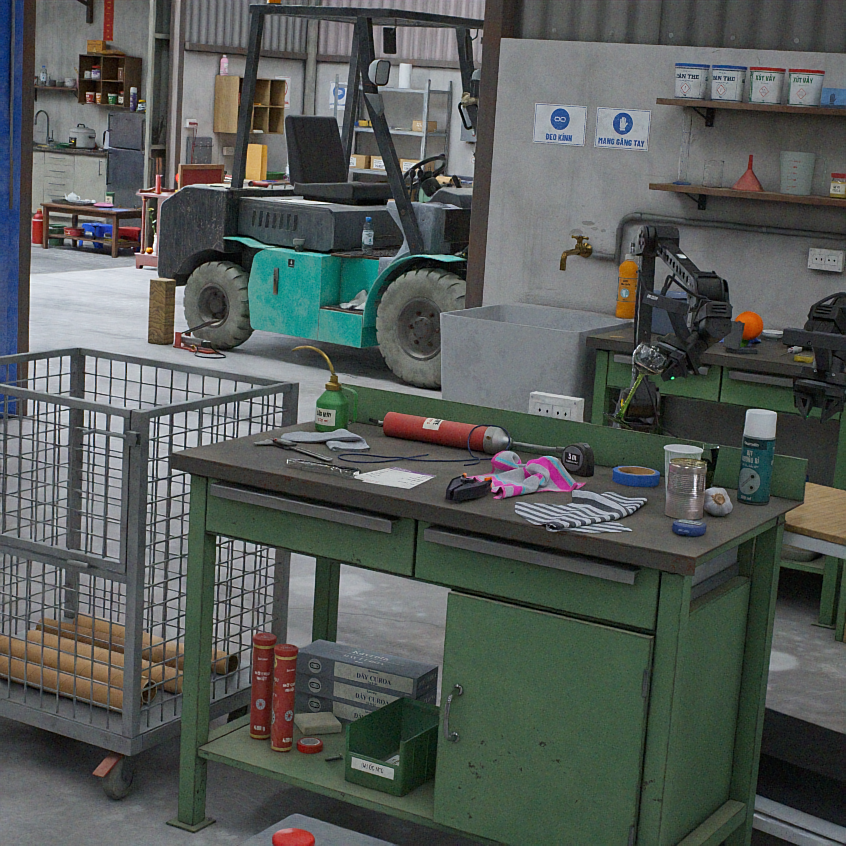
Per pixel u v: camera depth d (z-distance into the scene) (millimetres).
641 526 3331
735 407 6382
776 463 3652
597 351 6008
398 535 3484
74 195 16128
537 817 3390
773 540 3615
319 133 10838
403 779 3631
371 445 3927
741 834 3740
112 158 17382
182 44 15068
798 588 6156
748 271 6288
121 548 3859
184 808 3875
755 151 6216
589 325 6491
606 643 3262
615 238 6539
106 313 12031
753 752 3701
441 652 5203
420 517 3419
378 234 10520
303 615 5480
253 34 10314
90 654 4325
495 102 6721
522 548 3306
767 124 6180
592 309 6626
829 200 5876
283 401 4280
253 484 3619
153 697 4156
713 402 5817
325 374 10072
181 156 15289
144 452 3803
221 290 10632
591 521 3306
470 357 6228
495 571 3380
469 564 3408
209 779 4151
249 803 4028
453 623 3431
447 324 6252
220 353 10538
